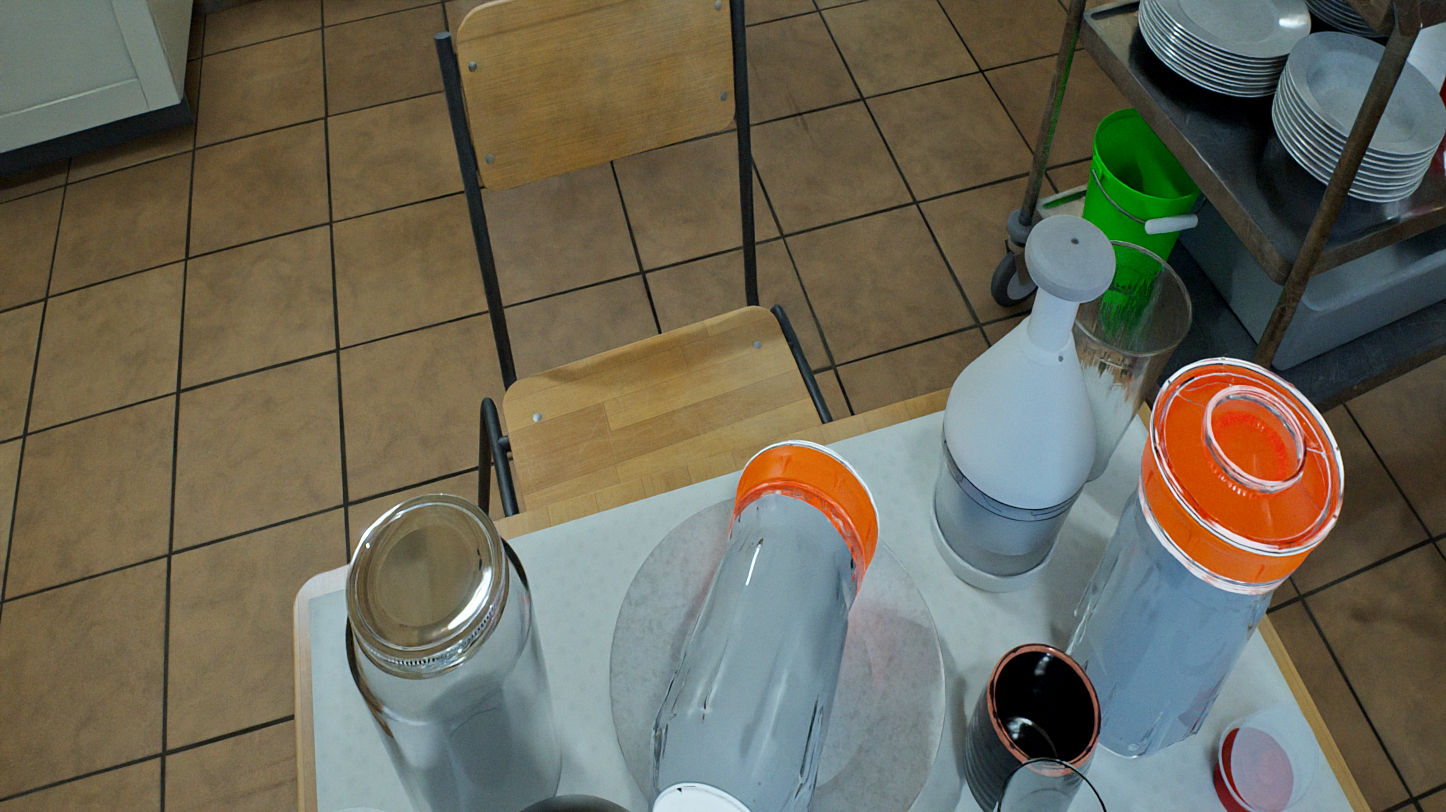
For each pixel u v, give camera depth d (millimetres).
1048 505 720
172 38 2203
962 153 2254
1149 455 581
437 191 2189
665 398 1282
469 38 1104
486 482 1488
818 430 888
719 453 1236
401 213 2151
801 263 2070
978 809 710
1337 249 1302
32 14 1984
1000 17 2533
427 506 592
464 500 593
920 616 768
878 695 747
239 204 2169
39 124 2120
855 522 715
